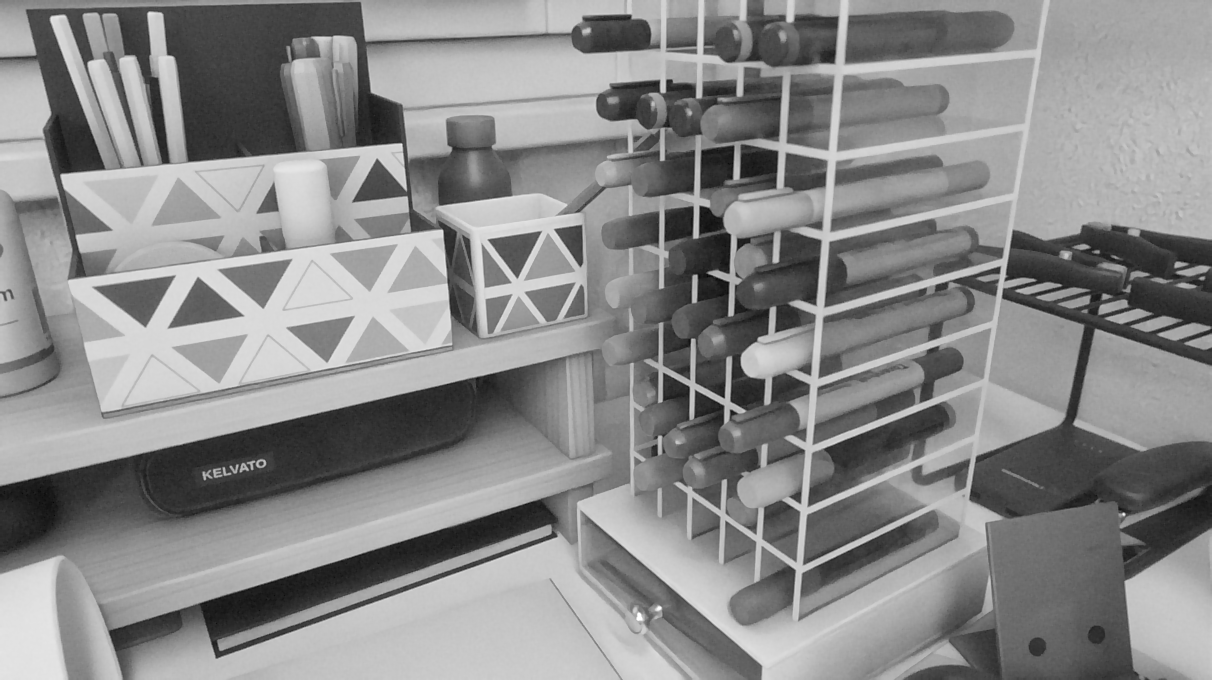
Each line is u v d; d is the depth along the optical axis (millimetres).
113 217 417
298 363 429
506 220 527
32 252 527
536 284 483
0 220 401
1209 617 490
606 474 547
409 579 526
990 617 458
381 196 472
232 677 448
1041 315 740
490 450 549
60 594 383
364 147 460
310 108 456
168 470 463
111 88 411
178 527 475
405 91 609
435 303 452
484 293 470
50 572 337
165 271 388
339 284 426
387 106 481
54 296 540
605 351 456
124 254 424
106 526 477
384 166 468
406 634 476
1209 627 483
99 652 401
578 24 386
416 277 443
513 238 467
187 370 406
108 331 385
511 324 483
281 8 484
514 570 541
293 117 466
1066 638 408
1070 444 643
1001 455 630
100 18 447
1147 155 639
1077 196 691
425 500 496
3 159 473
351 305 432
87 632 398
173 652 478
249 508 492
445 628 480
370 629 493
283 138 506
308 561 465
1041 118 705
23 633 313
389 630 479
